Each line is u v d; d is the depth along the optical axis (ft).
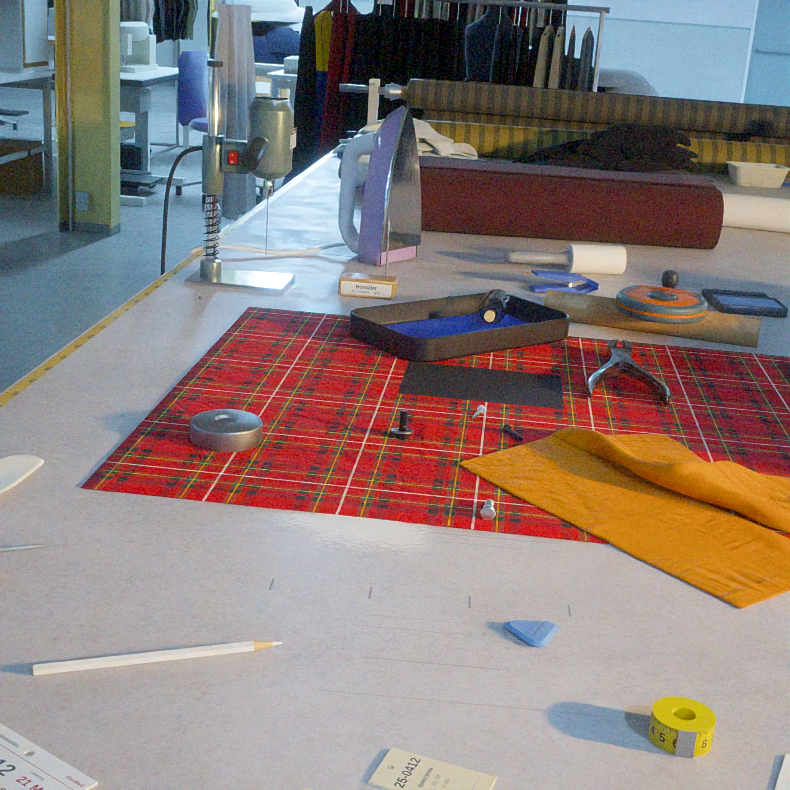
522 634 3.024
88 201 21.816
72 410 4.388
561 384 5.071
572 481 4.029
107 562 3.272
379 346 5.381
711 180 11.501
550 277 6.672
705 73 50.882
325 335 5.555
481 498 3.858
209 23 34.408
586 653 2.985
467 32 23.304
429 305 5.878
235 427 4.092
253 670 2.806
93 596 3.088
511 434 4.422
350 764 2.490
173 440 4.159
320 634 2.984
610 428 4.591
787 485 4.130
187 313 5.776
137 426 4.263
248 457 4.057
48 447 4.031
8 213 23.214
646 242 8.168
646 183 8.234
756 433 4.653
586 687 2.836
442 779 2.455
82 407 4.425
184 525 3.527
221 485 3.813
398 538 3.535
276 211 8.566
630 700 2.795
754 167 11.481
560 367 5.323
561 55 19.361
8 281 18.184
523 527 3.666
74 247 20.747
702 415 4.818
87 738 2.513
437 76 19.404
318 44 22.757
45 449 4.013
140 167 27.449
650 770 2.542
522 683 2.833
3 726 2.524
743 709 2.792
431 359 5.240
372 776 2.449
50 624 2.941
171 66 53.082
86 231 22.091
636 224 8.035
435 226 8.111
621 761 2.565
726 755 2.613
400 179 6.968
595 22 50.720
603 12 19.160
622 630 3.109
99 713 2.601
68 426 4.231
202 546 3.404
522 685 2.825
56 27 20.794
